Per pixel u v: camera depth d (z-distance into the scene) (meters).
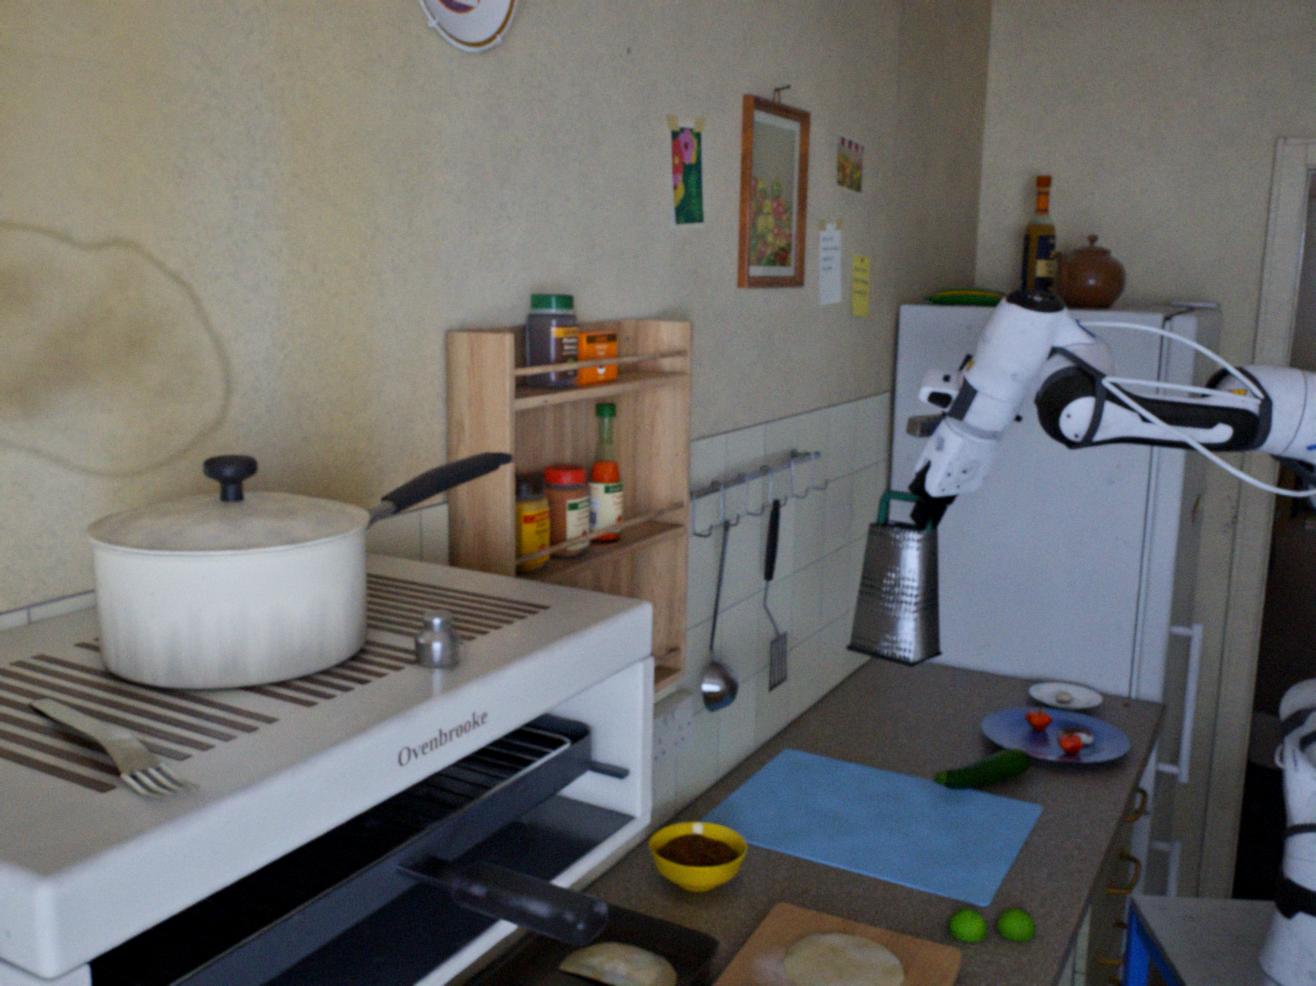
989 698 2.469
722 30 1.801
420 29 1.230
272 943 0.699
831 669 2.491
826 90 2.172
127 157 0.952
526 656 0.851
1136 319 2.382
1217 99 2.835
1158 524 2.418
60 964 0.541
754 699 2.153
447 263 1.304
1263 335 2.842
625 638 0.962
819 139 2.166
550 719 1.029
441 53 1.262
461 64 1.291
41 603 0.922
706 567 1.927
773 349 2.084
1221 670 2.995
